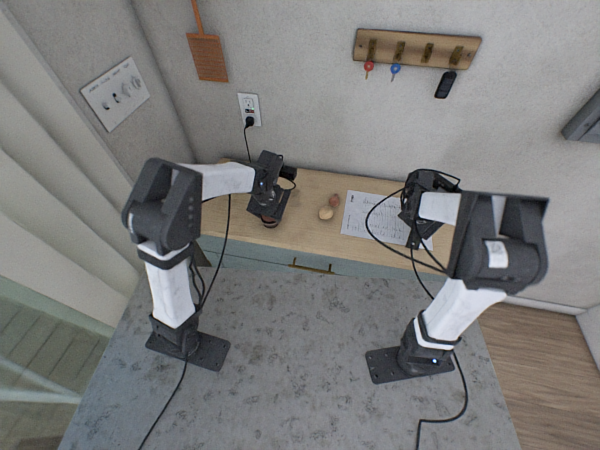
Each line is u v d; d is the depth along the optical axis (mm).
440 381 586
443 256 797
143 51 770
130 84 737
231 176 498
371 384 581
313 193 956
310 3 631
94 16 614
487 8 577
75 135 552
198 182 386
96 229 659
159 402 559
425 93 742
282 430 531
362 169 1003
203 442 519
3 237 458
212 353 609
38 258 520
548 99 694
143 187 385
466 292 364
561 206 959
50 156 509
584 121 680
